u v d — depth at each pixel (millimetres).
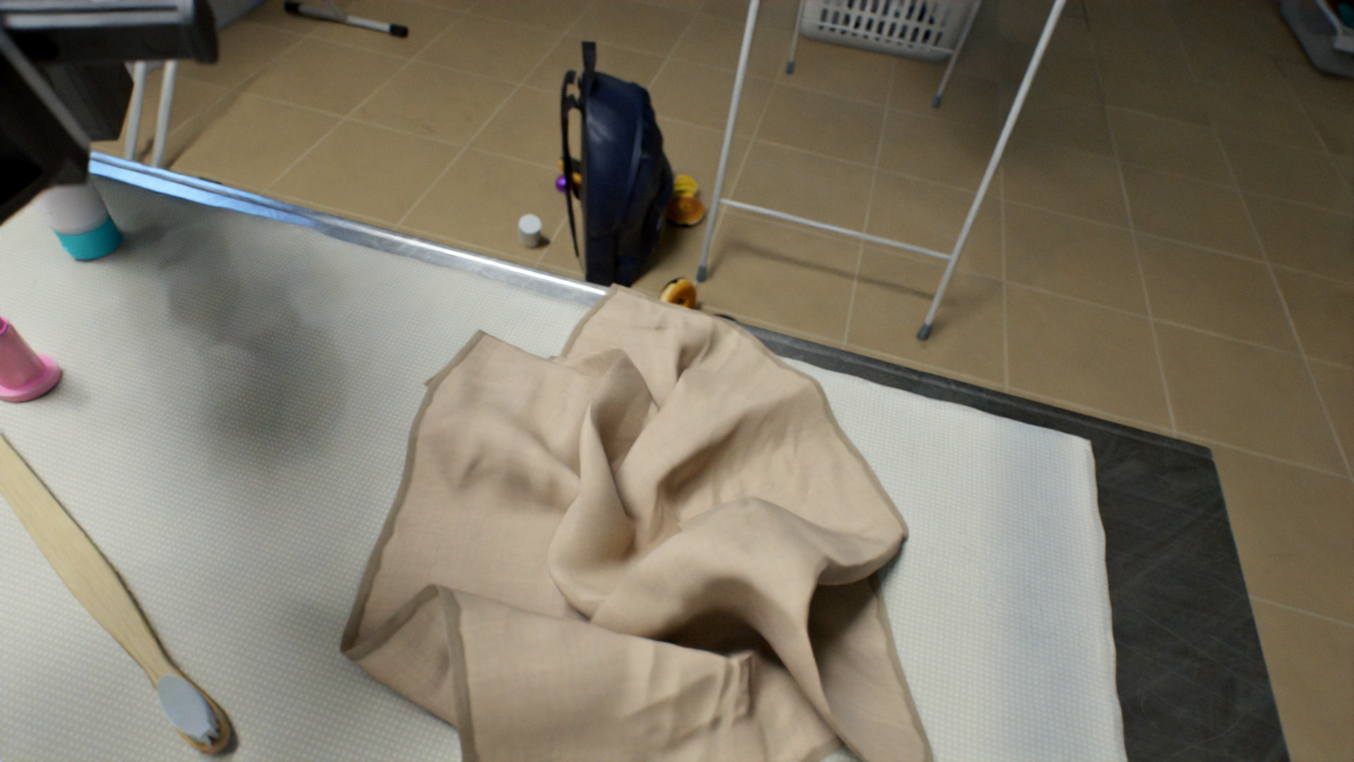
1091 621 286
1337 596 1252
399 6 2331
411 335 350
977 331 1599
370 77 2044
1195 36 2749
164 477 292
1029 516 316
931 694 263
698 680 232
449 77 2079
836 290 1643
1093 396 1504
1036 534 310
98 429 302
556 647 224
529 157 1864
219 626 255
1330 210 2048
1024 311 1655
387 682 236
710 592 232
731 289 1614
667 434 301
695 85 2169
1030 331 1614
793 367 351
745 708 241
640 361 343
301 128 1860
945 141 2094
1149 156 2147
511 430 292
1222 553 314
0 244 366
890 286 1668
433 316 359
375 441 311
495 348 335
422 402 308
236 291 359
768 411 320
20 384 304
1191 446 352
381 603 265
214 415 312
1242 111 2388
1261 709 272
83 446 296
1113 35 2686
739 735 238
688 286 1488
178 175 415
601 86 1373
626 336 353
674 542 235
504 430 292
